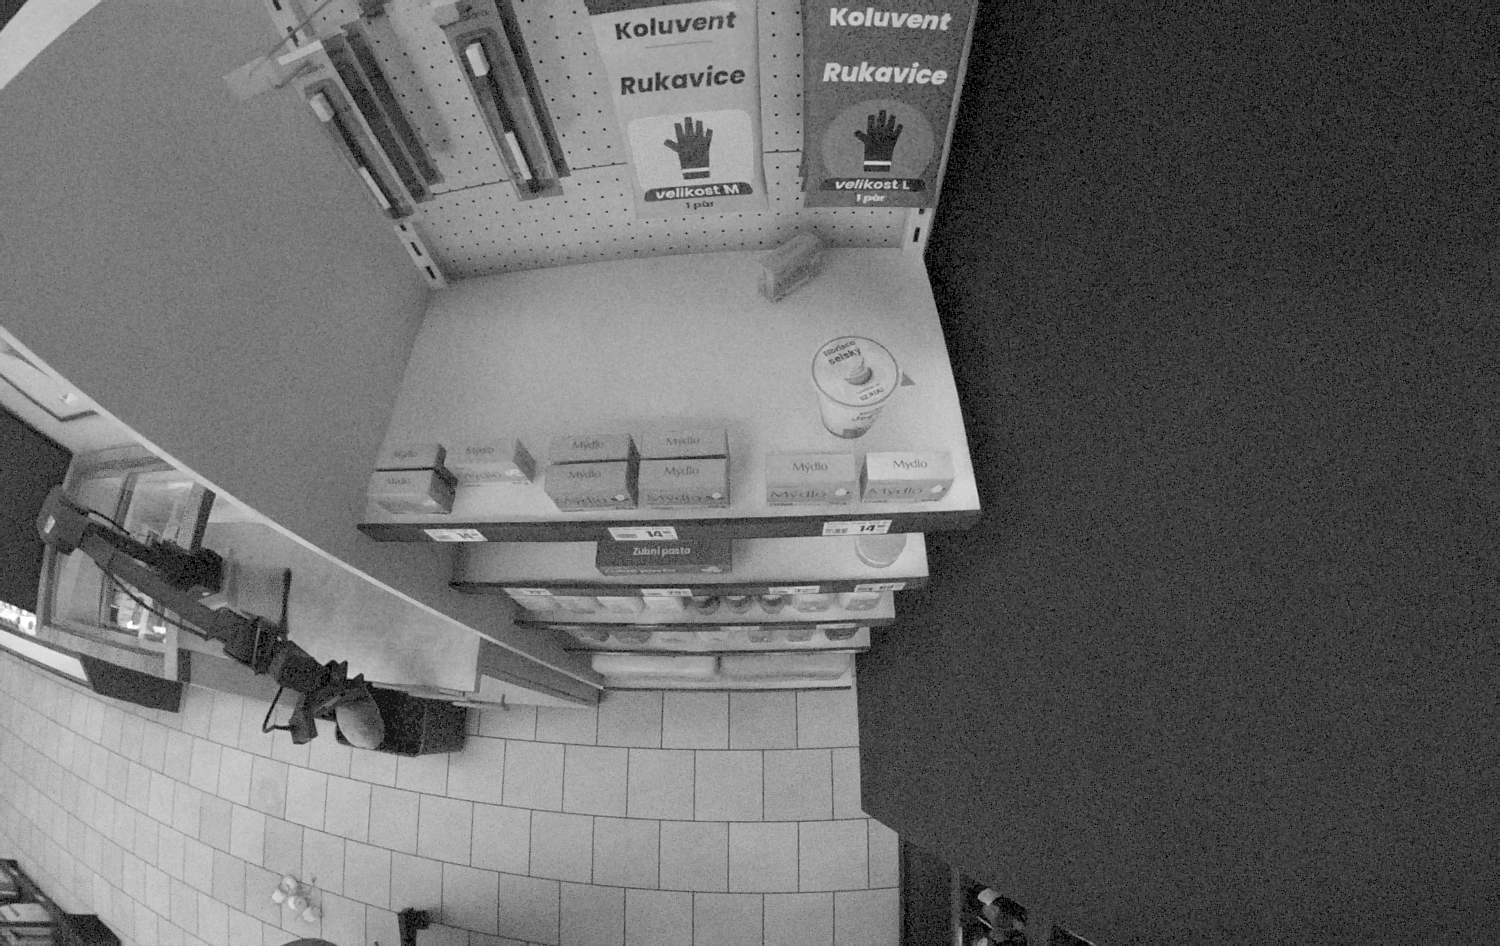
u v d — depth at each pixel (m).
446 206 0.700
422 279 0.793
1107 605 0.391
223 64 0.362
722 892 1.511
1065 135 0.390
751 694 1.768
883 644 1.317
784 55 0.531
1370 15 0.098
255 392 0.480
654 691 1.676
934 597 0.893
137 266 0.322
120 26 0.234
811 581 0.816
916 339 0.705
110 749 1.743
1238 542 0.248
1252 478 0.237
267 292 0.486
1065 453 0.461
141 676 1.631
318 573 1.096
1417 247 0.116
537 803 1.660
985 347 0.640
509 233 0.754
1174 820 0.275
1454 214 0.094
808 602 0.996
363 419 0.665
